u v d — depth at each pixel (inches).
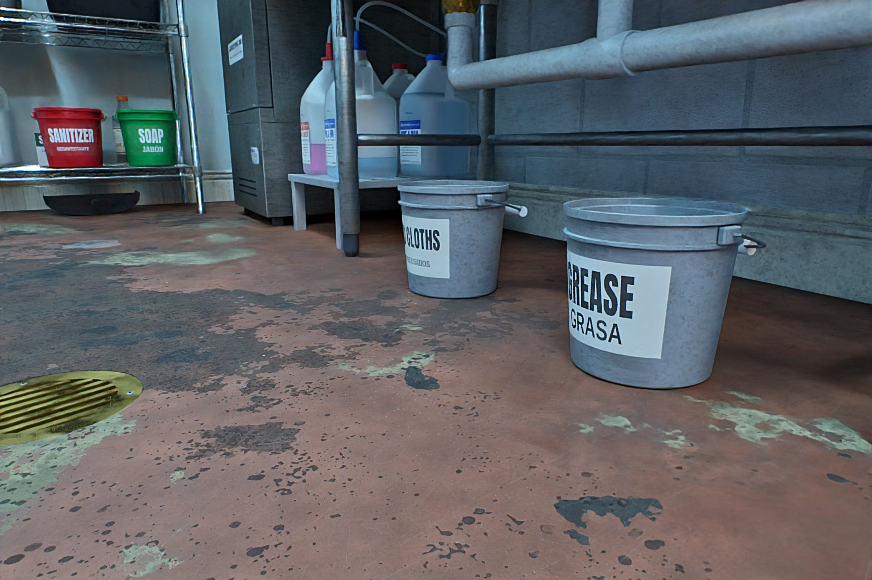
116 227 65.47
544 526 14.25
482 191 33.24
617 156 49.94
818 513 14.75
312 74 63.69
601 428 19.14
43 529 14.19
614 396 21.56
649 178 47.24
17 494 15.61
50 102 81.87
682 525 14.28
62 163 71.65
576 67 31.77
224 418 19.89
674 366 21.76
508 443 18.19
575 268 23.04
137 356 25.71
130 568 12.88
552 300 34.74
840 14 20.38
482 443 18.19
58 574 12.71
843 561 13.06
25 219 72.51
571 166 54.87
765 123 38.54
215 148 93.78
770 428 19.13
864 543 13.65
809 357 25.45
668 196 45.85
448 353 26.00
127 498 15.42
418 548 13.48
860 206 34.37
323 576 12.62
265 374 23.67
